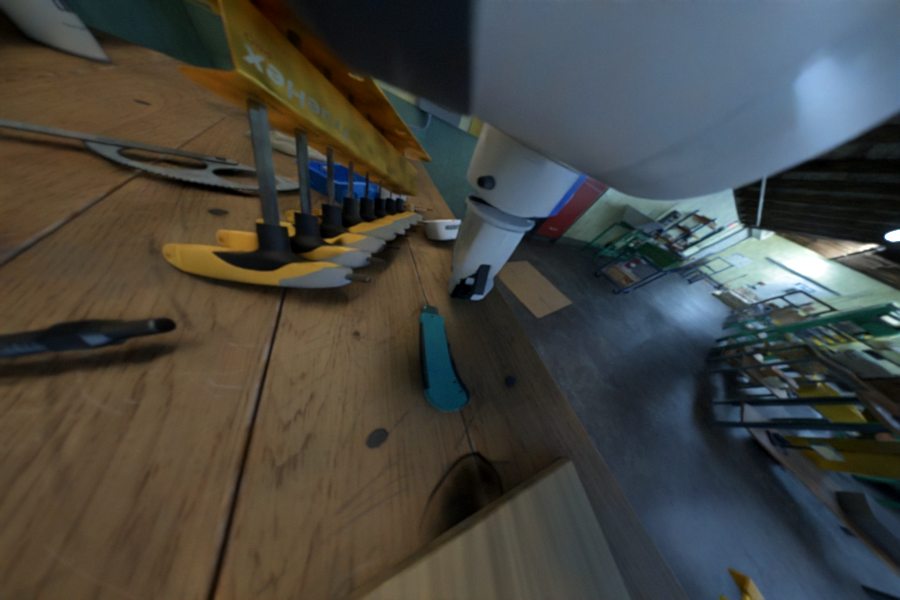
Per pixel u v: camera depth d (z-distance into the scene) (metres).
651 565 0.167
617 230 3.746
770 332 2.592
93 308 0.138
